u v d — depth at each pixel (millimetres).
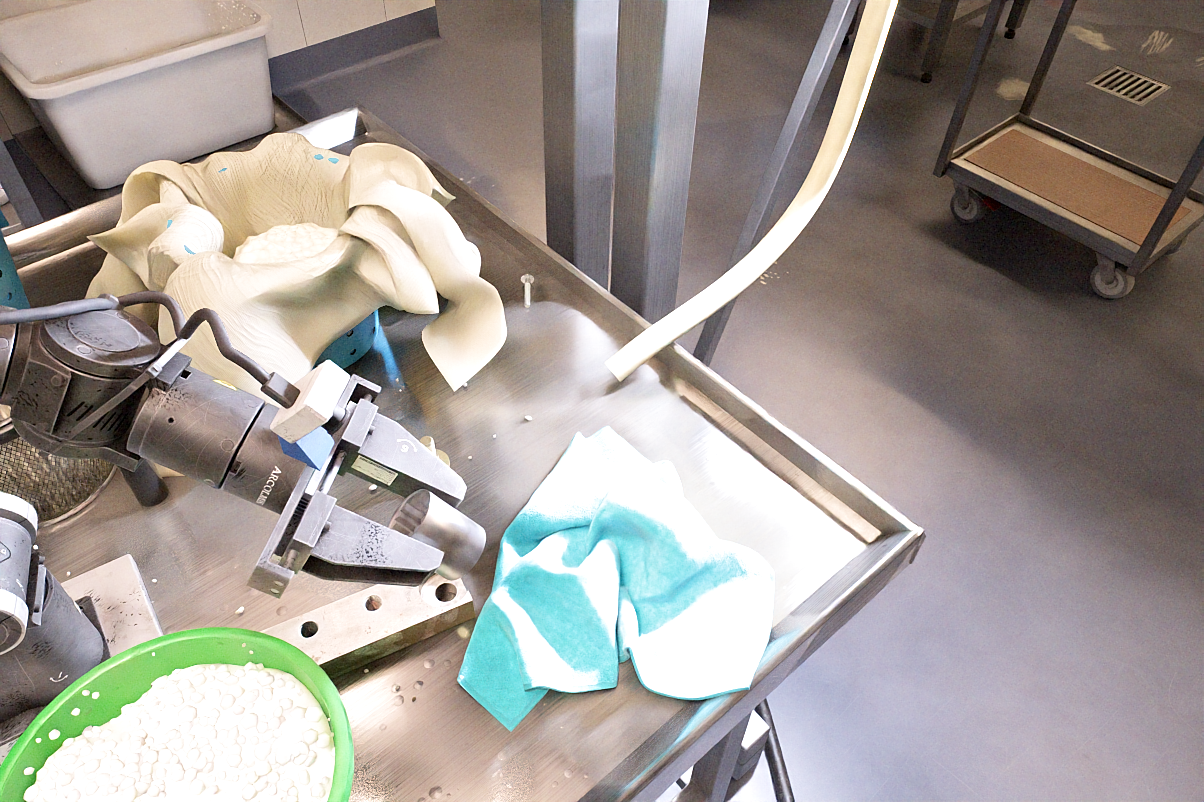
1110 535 1839
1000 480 1928
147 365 507
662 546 736
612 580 725
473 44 3193
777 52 3206
